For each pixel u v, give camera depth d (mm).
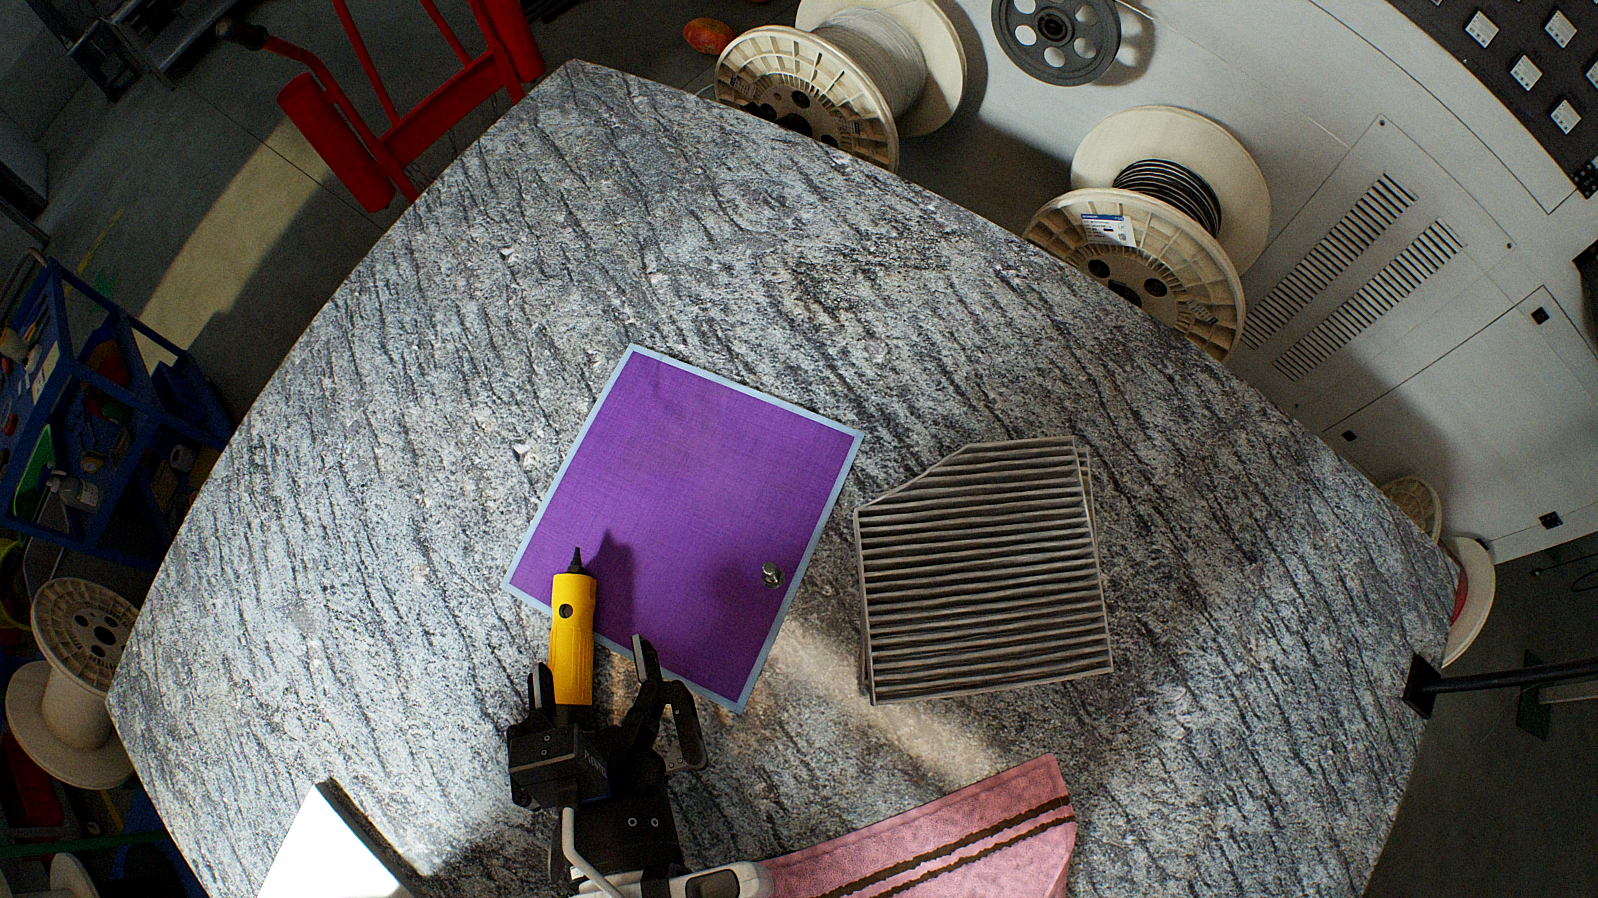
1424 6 392
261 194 1871
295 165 1900
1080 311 624
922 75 1027
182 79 2545
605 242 679
